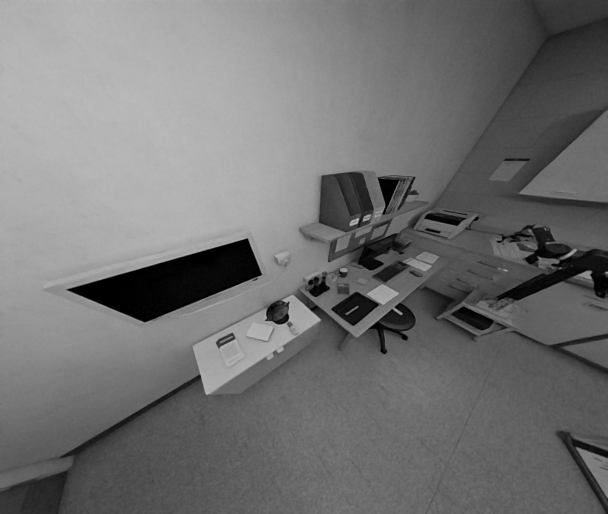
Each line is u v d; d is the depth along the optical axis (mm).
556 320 1311
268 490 891
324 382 1297
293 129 536
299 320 1095
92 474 954
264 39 377
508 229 1602
